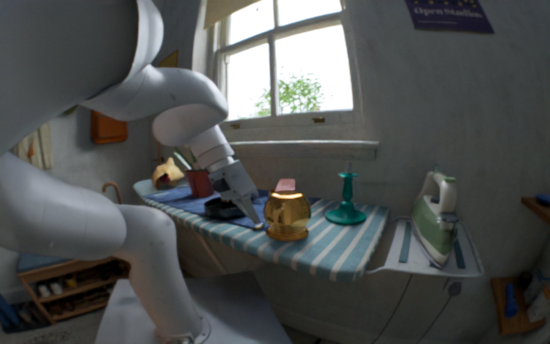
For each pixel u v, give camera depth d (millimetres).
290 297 911
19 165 76
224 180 416
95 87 82
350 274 281
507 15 176
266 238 416
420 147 523
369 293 668
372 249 344
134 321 300
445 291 455
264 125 994
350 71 715
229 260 1133
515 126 310
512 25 184
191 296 434
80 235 126
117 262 1058
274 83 930
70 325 541
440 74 436
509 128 326
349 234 411
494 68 310
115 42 77
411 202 560
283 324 949
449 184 298
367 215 510
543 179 247
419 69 472
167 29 1226
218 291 466
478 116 391
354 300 709
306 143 701
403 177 567
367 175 636
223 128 1159
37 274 509
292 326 915
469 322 381
